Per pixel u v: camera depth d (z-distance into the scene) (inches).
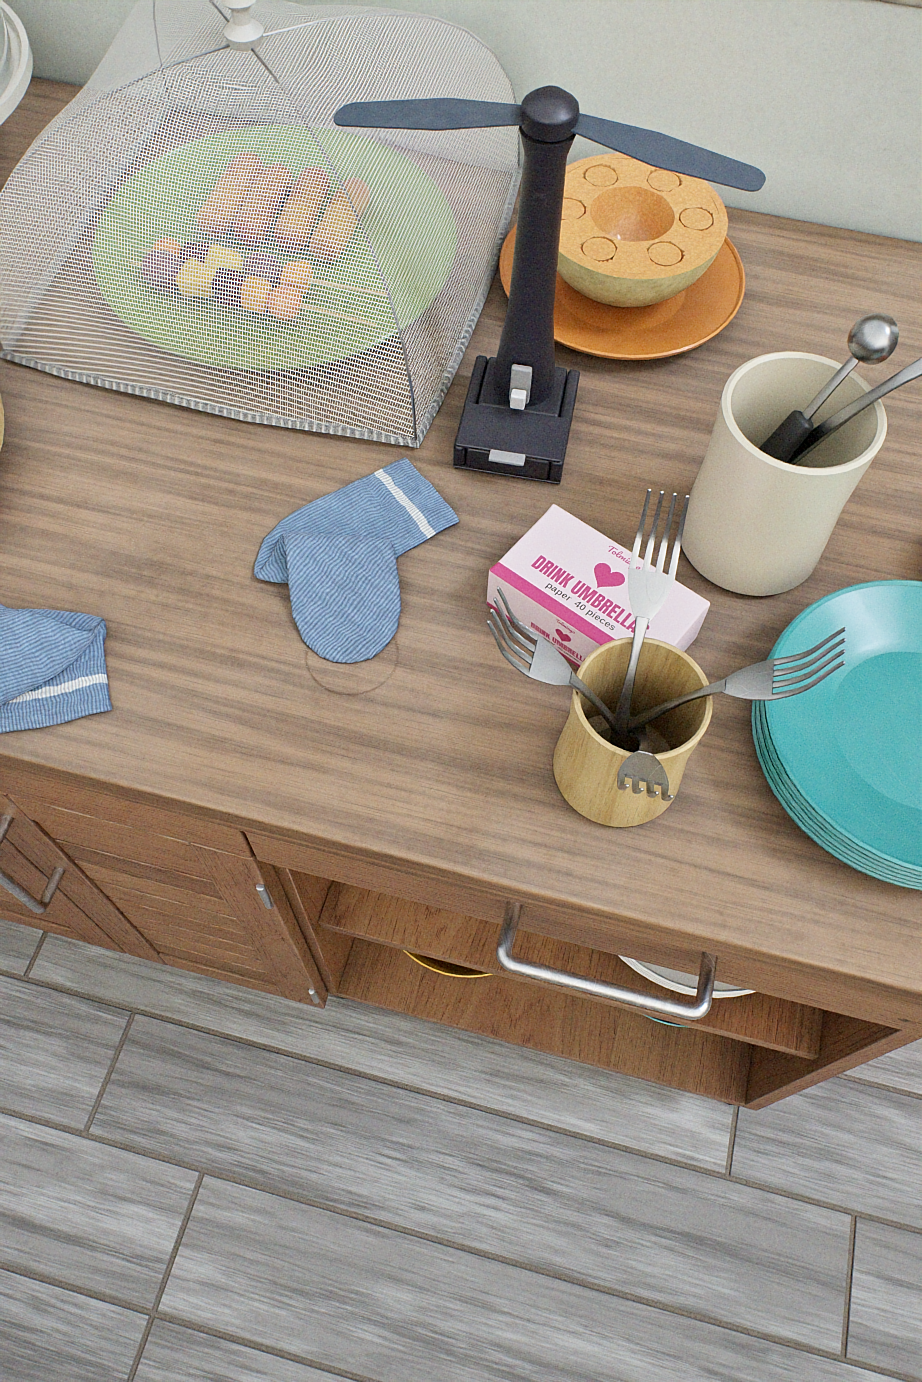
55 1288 45.49
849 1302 45.98
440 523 27.39
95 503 27.74
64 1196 47.23
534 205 23.38
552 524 25.78
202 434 28.97
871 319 22.54
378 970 47.82
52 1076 49.68
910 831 22.33
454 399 29.80
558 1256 46.54
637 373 30.46
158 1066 50.00
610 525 27.78
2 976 51.86
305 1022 51.14
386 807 23.79
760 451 22.64
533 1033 46.64
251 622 26.07
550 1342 44.96
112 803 28.11
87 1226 46.68
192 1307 45.28
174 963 47.33
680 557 27.33
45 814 30.92
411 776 24.17
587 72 31.83
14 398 29.45
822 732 23.57
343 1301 45.52
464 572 26.95
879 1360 44.90
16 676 24.17
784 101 31.07
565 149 22.21
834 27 28.99
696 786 24.21
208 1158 48.13
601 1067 46.40
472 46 30.54
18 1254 46.09
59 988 51.72
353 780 24.09
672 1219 47.35
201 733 24.58
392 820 23.64
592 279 28.99
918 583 25.00
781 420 25.75
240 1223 46.88
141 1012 51.26
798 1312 45.70
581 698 22.58
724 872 23.23
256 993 51.75
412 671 25.51
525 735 24.74
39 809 30.61
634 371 30.49
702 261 28.94
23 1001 51.31
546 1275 46.19
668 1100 49.79
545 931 28.00
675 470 28.74
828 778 22.85
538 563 25.20
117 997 51.50
